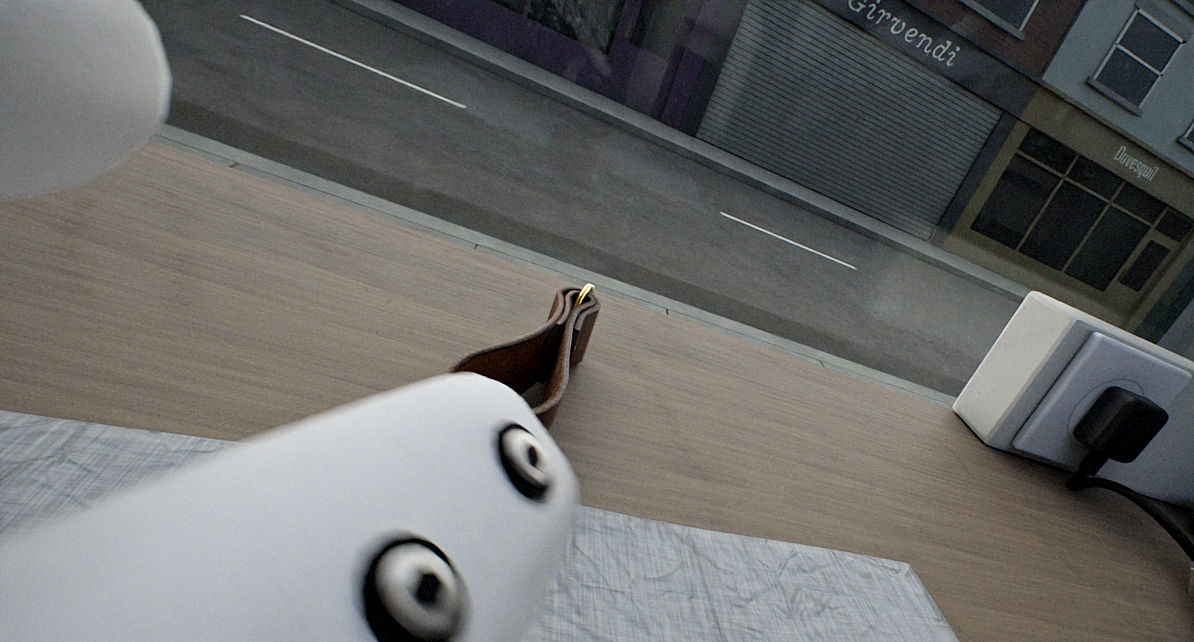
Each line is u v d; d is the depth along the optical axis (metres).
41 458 0.128
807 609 0.188
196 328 0.182
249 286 0.211
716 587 0.180
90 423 0.140
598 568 0.167
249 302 0.203
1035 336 0.380
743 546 0.201
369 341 0.213
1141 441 0.367
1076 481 0.387
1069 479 0.410
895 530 0.254
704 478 0.228
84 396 0.146
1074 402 0.375
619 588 0.164
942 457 0.347
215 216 0.240
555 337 0.220
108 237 0.201
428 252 0.294
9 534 0.113
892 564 0.230
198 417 0.155
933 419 0.398
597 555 0.171
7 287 0.165
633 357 0.290
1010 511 0.322
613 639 0.150
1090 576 0.295
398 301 0.244
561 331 0.225
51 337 0.157
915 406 0.405
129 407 0.149
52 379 0.146
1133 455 0.372
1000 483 0.351
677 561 0.182
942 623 0.211
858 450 0.307
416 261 0.280
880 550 0.236
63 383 0.147
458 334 0.241
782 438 0.283
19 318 0.158
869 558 0.227
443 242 0.311
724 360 0.334
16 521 0.116
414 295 0.253
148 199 0.231
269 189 0.280
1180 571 0.351
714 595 0.177
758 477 0.244
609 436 0.225
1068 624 0.248
